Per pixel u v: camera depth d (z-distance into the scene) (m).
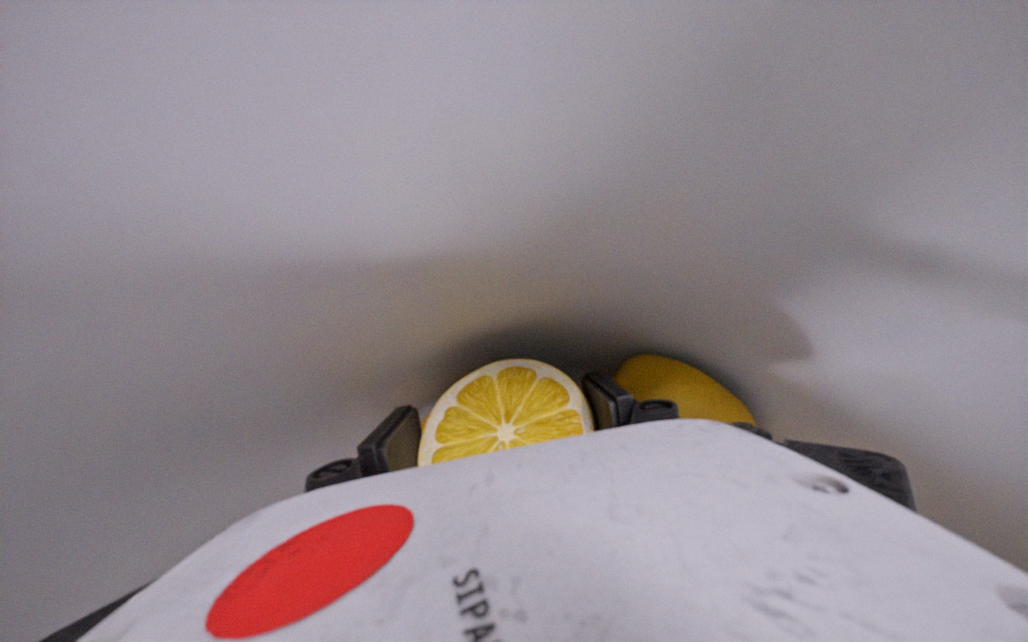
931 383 0.086
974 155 0.054
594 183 0.075
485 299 0.120
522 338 0.165
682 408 0.131
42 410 0.057
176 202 0.051
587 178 0.074
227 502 0.104
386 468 0.096
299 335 0.089
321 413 0.123
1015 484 0.082
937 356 0.081
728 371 0.138
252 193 0.056
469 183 0.071
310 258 0.072
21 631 0.067
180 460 0.084
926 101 0.051
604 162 0.070
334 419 0.132
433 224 0.079
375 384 0.138
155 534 0.087
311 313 0.086
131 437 0.072
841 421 0.113
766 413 0.139
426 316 0.117
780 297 0.096
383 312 0.102
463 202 0.076
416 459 0.121
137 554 0.084
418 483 0.056
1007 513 0.086
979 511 0.091
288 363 0.094
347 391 0.126
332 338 0.099
